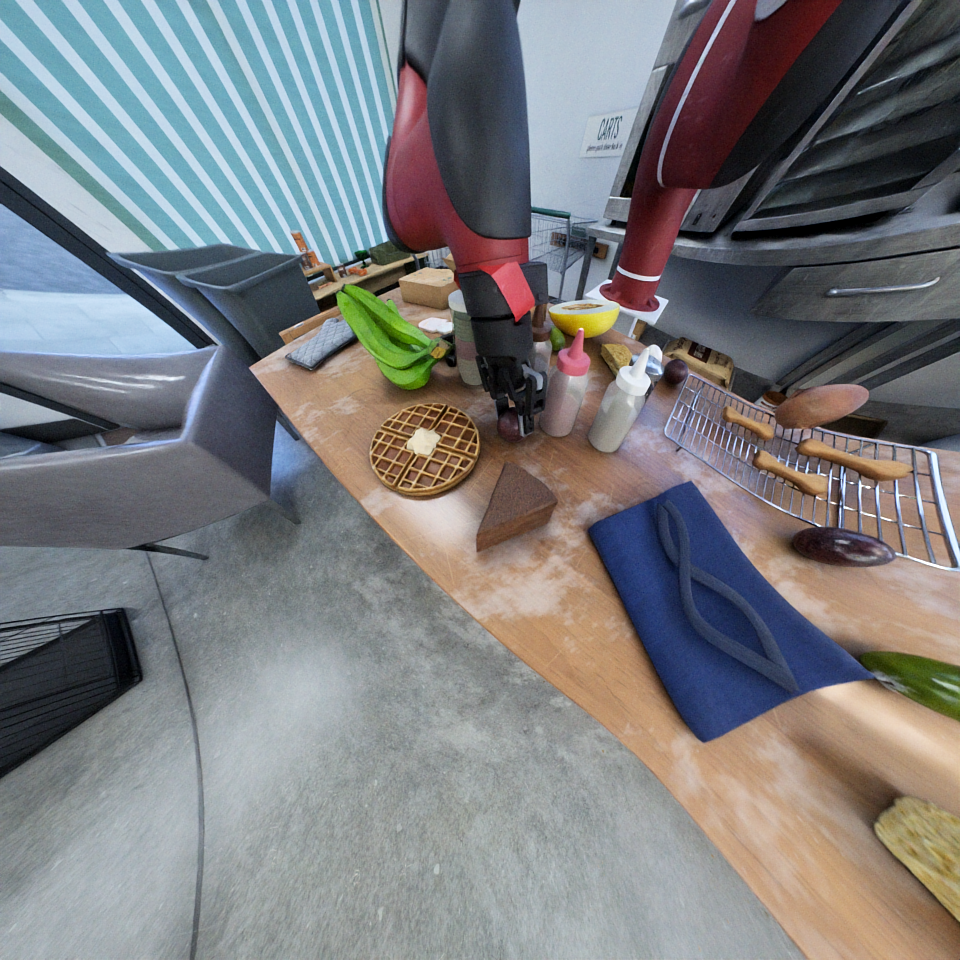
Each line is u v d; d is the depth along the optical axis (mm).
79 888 791
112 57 1340
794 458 422
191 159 1472
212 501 926
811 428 423
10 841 847
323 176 1765
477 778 812
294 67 1580
